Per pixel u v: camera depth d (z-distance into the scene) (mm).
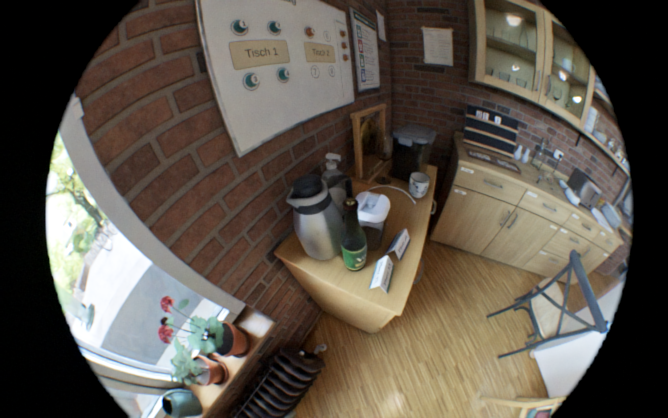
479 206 906
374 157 862
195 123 210
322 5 266
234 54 194
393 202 619
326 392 672
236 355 406
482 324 798
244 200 373
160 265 250
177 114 173
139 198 152
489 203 846
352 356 853
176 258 293
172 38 80
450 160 1192
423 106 1063
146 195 164
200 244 290
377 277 391
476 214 954
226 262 362
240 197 360
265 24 198
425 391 580
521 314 705
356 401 611
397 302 362
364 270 439
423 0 420
